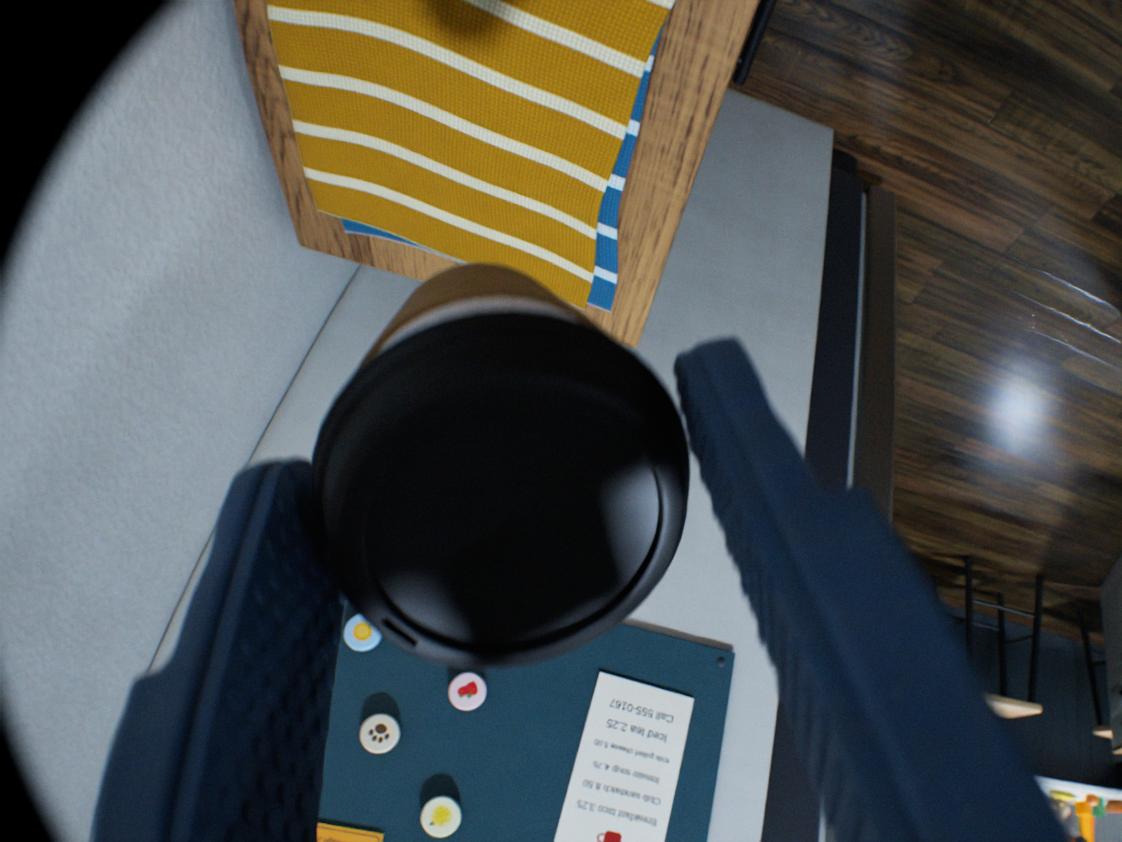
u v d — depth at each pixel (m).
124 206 0.374
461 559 0.098
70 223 0.328
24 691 0.377
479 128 0.444
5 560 0.342
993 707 0.056
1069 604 3.071
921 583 0.065
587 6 0.352
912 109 1.131
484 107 0.428
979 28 0.968
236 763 0.069
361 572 0.090
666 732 0.654
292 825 0.074
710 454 0.088
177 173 0.416
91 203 0.341
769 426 0.085
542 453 0.094
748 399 0.090
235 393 0.599
